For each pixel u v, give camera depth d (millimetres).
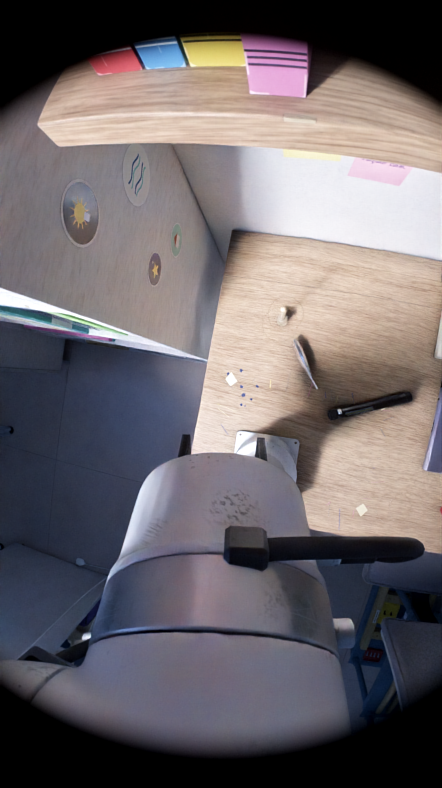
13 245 210
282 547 84
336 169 408
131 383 1491
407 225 505
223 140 116
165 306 517
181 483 123
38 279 242
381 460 628
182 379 1451
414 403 613
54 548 1600
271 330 652
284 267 643
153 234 421
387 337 617
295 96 97
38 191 218
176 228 492
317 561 120
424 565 878
